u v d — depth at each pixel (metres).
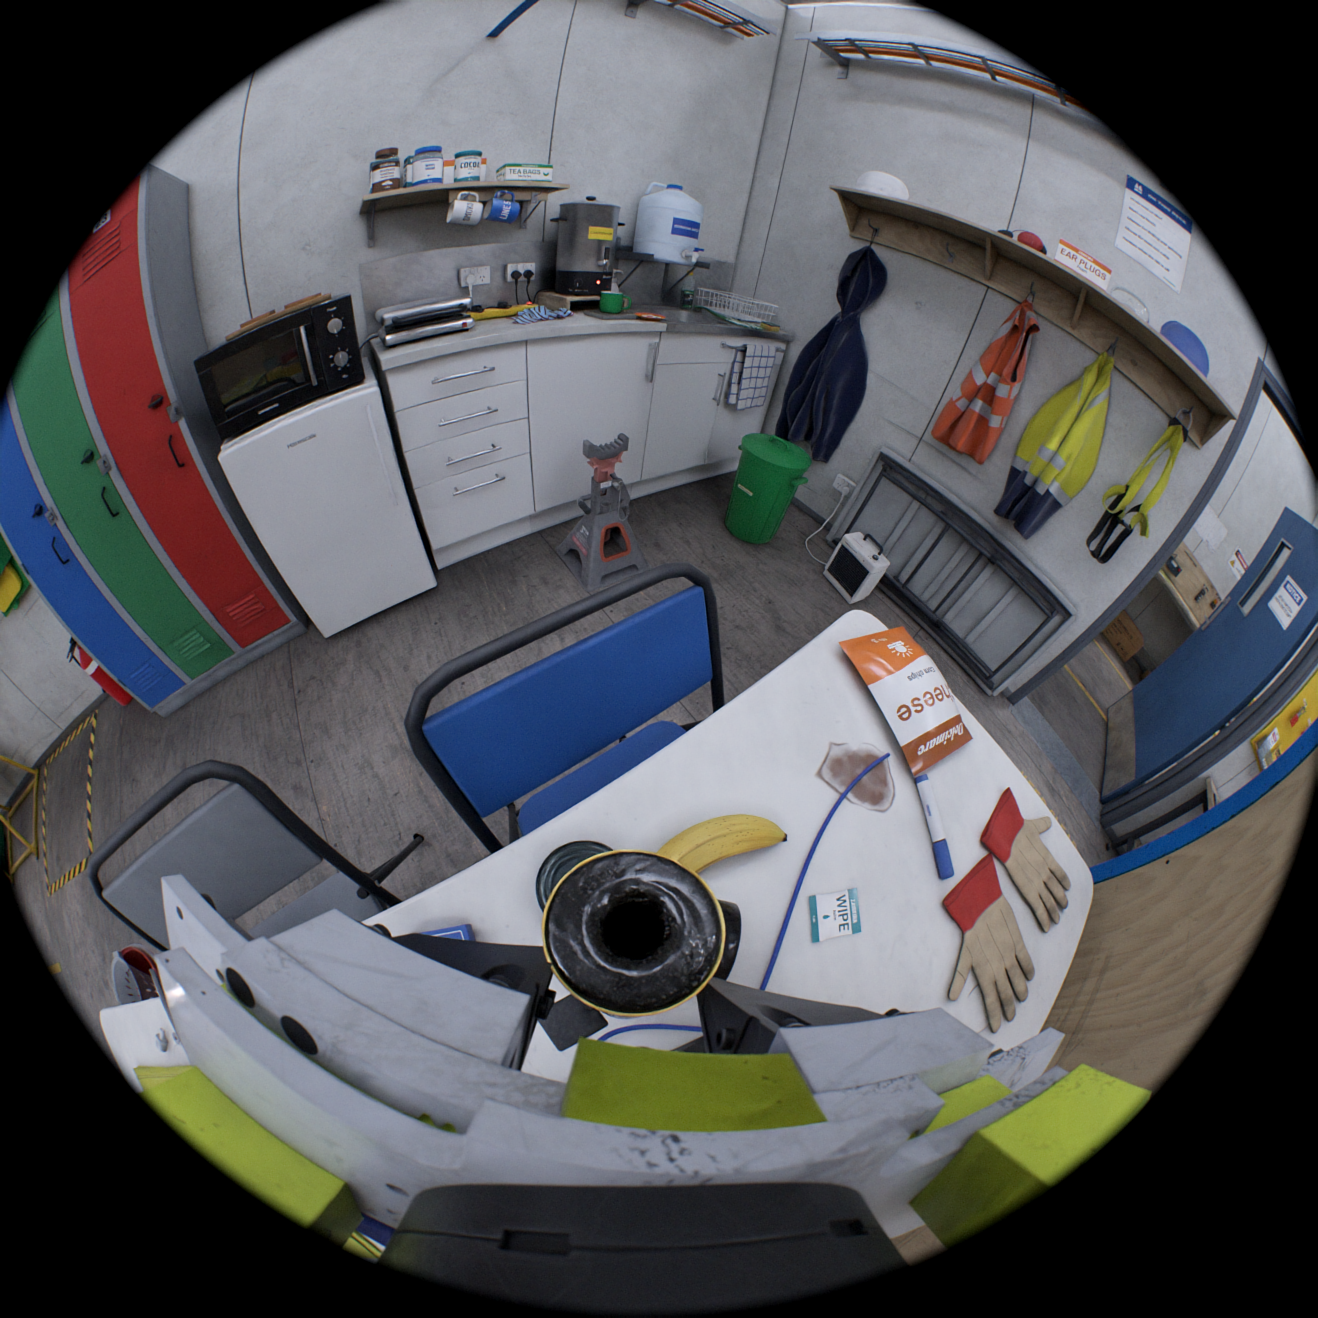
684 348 1.374
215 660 0.957
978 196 0.523
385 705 1.133
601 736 0.528
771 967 0.279
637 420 1.535
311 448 0.769
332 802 0.908
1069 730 1.392
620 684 0.517
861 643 0.523
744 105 0.729
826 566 1.752
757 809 0.384
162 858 0.193
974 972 0.257
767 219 1.277
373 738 1.058
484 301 1.156
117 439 0.316
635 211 1.128
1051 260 0.419
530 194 0.749
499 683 0.420
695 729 0.435
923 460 1.426
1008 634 1.335
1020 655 1.306
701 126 0.817
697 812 0.377
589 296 1.187
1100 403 0.627
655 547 1.751
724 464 2.211
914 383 1.279
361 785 0.962
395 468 0.992
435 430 1.058
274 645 1.159
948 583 1.517
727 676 1.375
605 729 0.528
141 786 0.652
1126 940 0.165
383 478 0.987
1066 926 0.266
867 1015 0.054
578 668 0.469
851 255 1.089
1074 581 1.027
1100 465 0.762
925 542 1.535
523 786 0.476
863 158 0.726
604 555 1.679
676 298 1.606
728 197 1.213
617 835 0.354
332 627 1.189
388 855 0.861
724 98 0.681
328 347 0.652
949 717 0.429
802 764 0.420
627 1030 0.230
